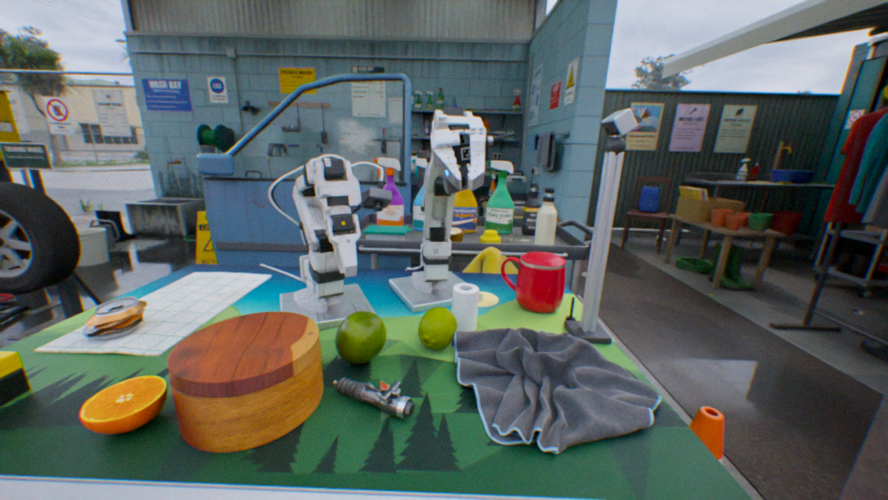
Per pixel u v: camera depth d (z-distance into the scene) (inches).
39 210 68.91
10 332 82.88
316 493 12.41
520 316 25.97
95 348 20.24
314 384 15.92
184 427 13.96
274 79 173.80
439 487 12.62
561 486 12.79
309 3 167.08
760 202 192.52
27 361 19.15
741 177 156.50
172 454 13.67
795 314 103.98
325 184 19.80
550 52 130.04
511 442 14.60
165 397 15.46
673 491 12.71
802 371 76.00
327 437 14.67
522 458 13.91
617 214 196.16
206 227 111.21
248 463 13.37
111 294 104.97
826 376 74.47
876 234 114.31
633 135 183.87
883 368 77.92
